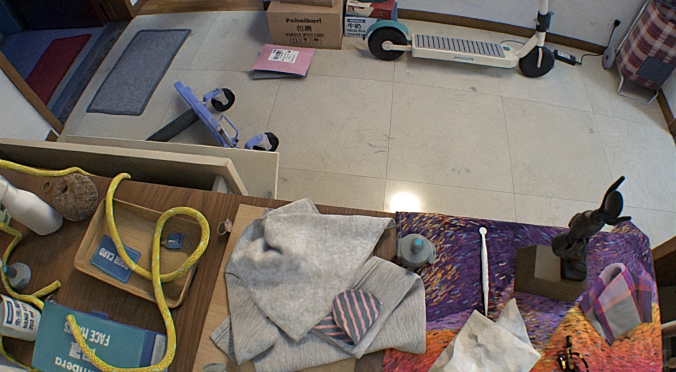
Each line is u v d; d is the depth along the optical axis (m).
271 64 1.857
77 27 2.319
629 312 0.427
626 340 0.427
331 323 0.449
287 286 0.472
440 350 0.442
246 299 0.470
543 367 0.422
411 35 2.089
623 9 1.720
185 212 0.507
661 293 1.305
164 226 0.527
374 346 0.432
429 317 0.463
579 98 1.864
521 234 0.514
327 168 1.646
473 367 0.422
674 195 1.550
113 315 0.460
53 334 0.371
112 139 0.974
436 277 0.489
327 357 0.428
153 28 2.210
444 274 0.491
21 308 0.404
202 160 0.617
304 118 1.784
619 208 0.274
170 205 0.547
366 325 0.437
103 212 0.529
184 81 1.937
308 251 0.487
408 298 0.467
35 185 0.568
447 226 0.524
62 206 0.483
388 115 1.788
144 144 0.967
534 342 0.439
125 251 0.500
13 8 2.225
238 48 2.055
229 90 1.754
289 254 0.469
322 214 0.538
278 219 0.512
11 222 0.530
